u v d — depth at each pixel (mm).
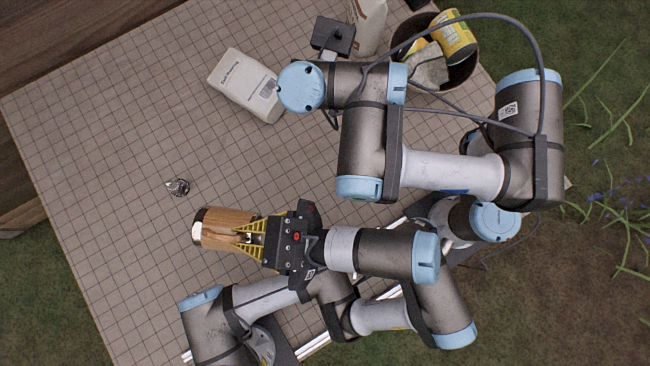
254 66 775
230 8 903
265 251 385
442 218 702
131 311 760
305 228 402
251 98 767
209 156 826
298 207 459
